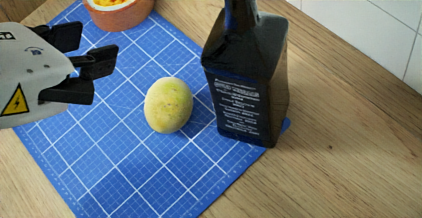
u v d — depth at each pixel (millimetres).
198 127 675
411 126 628
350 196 592
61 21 827
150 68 741
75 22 489
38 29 456
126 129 690
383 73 678
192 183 632
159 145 669
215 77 542
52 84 390
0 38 394
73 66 425
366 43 685
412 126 628
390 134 627
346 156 621
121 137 685
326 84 683
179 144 665
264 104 554
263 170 629
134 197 633
